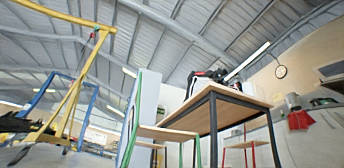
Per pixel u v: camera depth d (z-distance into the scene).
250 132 2.314
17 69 6.663
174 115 1.316
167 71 5.557
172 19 3.729
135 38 4.803
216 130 0.741
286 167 1.493
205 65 4.698
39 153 2.134
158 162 2.585
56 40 5.511
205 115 1.260
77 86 2.523
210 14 3.286
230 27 3.423
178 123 1.518
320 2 2.287
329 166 1.246
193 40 4.129
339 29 1.825
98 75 7.850
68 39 5.333
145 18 4.065
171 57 4.940
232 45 3.713
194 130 1.725
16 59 6.033
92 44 5.713
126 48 5.333
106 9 4.179
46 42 5.450
